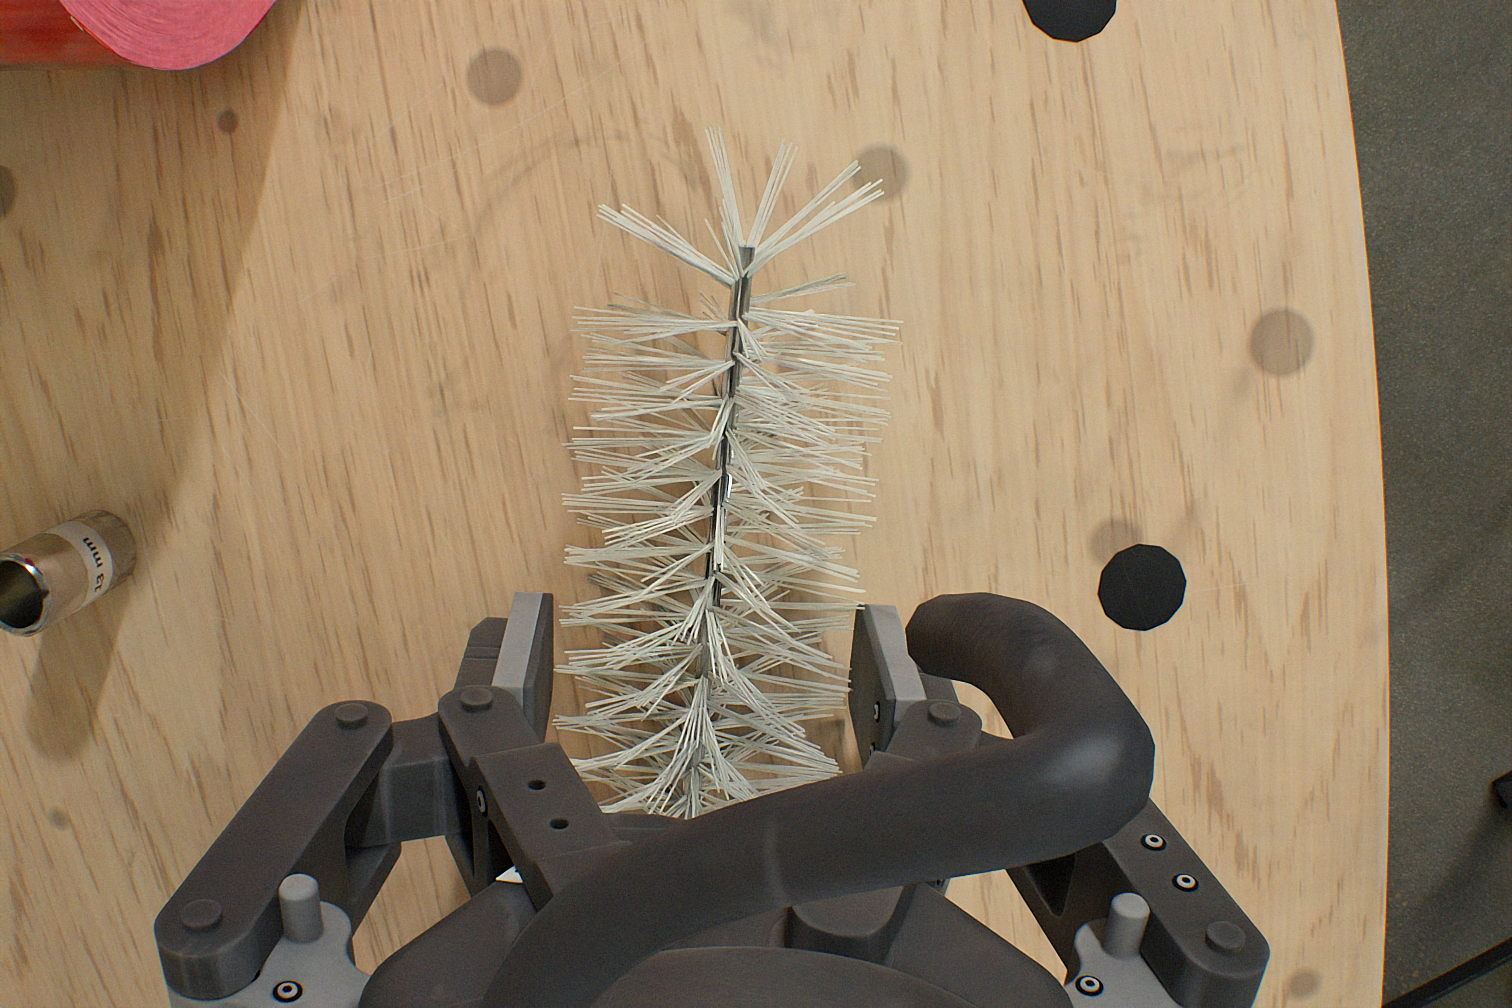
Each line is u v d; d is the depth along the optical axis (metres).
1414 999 1.026
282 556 0.277
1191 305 0.248
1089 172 0.245
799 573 0.268
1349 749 0.266
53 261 0.267
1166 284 0.248
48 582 0.245
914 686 0.209
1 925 0.310
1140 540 0.260
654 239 0.203
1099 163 0.244
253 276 0.264
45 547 0.251
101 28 0.173
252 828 0.161
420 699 0.282
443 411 0.267
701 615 0.216
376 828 0.188
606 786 0.282
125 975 0.308
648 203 0.254
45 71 0.258
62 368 0.272
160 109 0.258
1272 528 0.257
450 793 0.191
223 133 0.258
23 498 0.281
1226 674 0.264
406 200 0.258
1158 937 0.154
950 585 0.265
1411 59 1.050
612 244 0.256
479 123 0.253
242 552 0.278
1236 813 0.271
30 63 0.185
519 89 0.251
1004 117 0.244
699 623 0.213
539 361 0.263
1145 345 0.251
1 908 0.308
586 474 0.267
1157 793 0.272
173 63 0.196
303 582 0.278
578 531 0.270
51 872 0.303
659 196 0.253
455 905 0.293
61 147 0.261
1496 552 1.140
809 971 0.109
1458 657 1.166
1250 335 0.249
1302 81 0.236
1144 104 0.241
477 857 0.179
